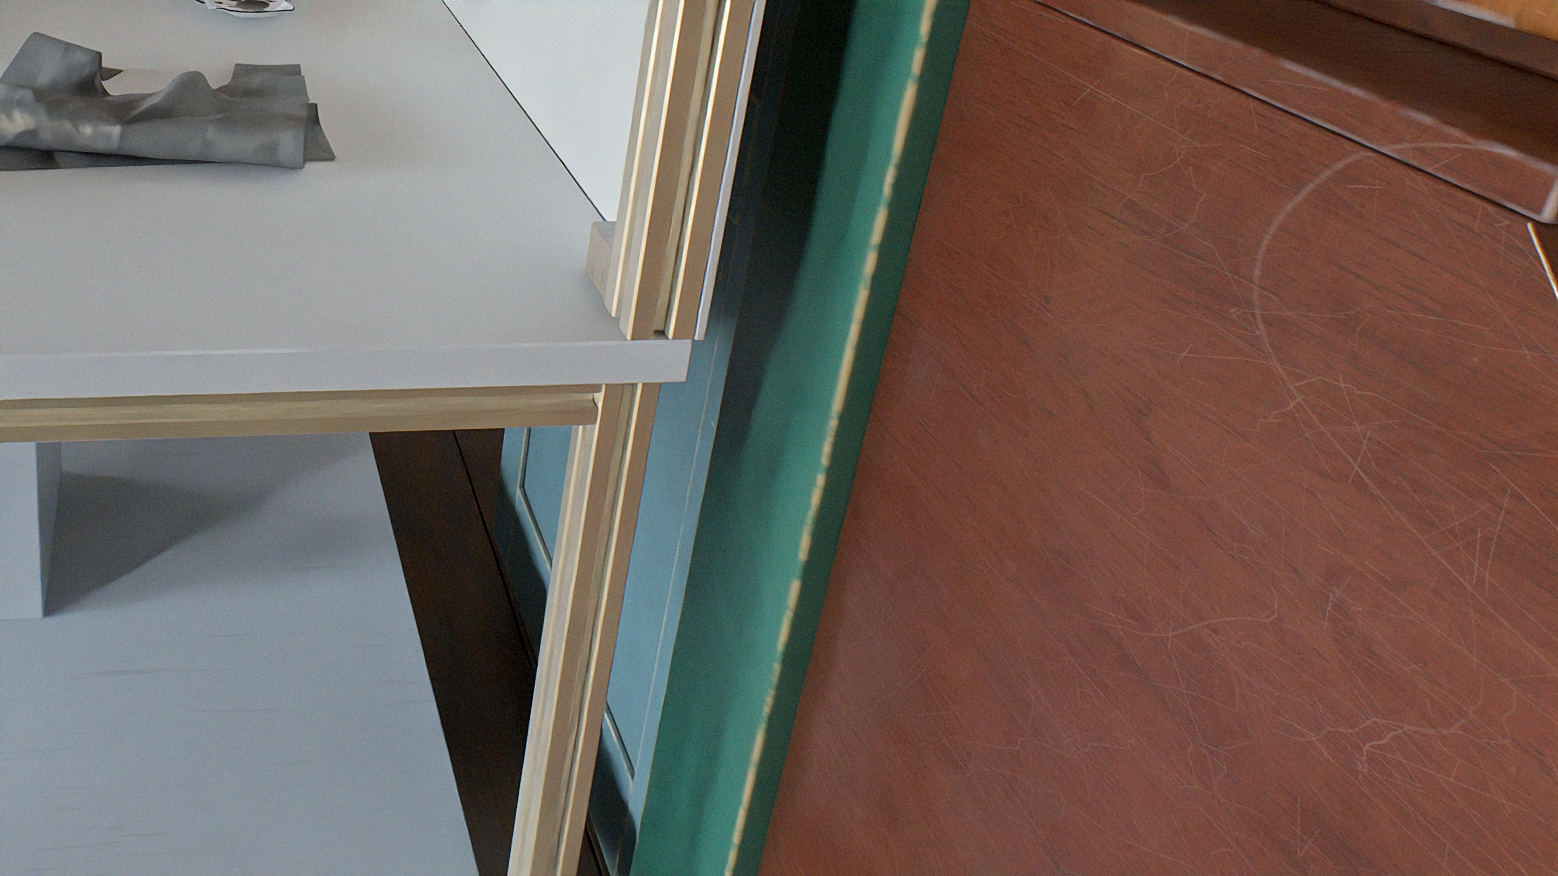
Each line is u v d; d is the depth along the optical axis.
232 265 0.738
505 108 1.006
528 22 0.992
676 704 0.903
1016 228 0.570
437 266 0.748
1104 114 0.517
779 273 0.755
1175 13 0.485
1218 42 0.460
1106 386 0.514
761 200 0.779
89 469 1.396
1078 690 0.528
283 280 0.724
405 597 1.230
